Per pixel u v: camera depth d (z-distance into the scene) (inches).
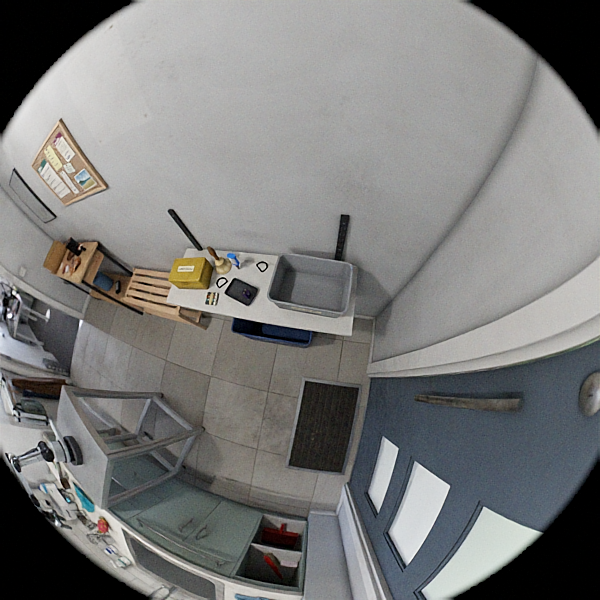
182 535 17.25
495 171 11.51
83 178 17.88
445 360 18.73
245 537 23.51
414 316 31.22
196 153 17.68
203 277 32.66
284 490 42.26
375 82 9.18
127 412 50.90
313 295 33.09
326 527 30.21
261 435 49.27
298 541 30.27
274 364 56.78
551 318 6.16
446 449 14.59
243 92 11.31
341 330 30.91
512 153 8.41
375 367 46.19
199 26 4.23
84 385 53.81
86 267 37.45
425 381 24.46
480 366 13.40
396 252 28.86
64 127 7.55
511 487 4.32
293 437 48.60
